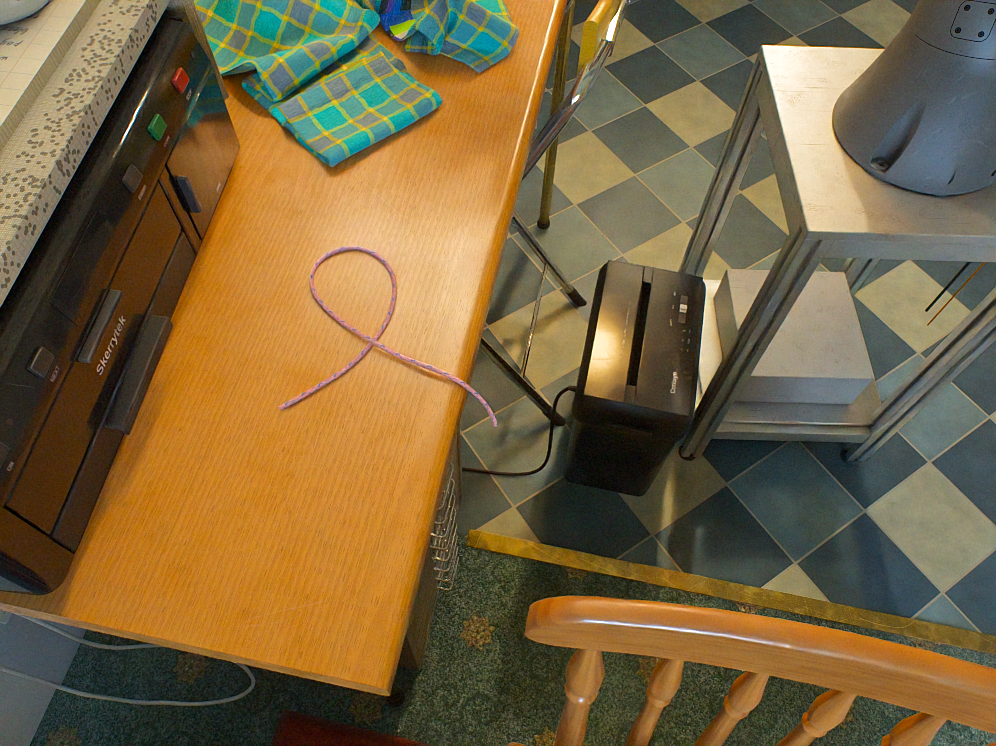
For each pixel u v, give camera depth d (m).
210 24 0.819
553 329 1.749
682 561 1.477
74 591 0.525
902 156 0.988
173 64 0.599
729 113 2.140
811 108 1.090
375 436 0.591
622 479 1.479
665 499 1.542
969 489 1.569
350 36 0.805
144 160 0.565
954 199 1.004
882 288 1.833
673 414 1.230
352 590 0.530
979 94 0.908
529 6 0.877
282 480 0.570
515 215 1.578
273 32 0.808
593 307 1.351
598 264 1.850
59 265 0.487
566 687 0.683
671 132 2.095
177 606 0.521
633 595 1.441
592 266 1.847
